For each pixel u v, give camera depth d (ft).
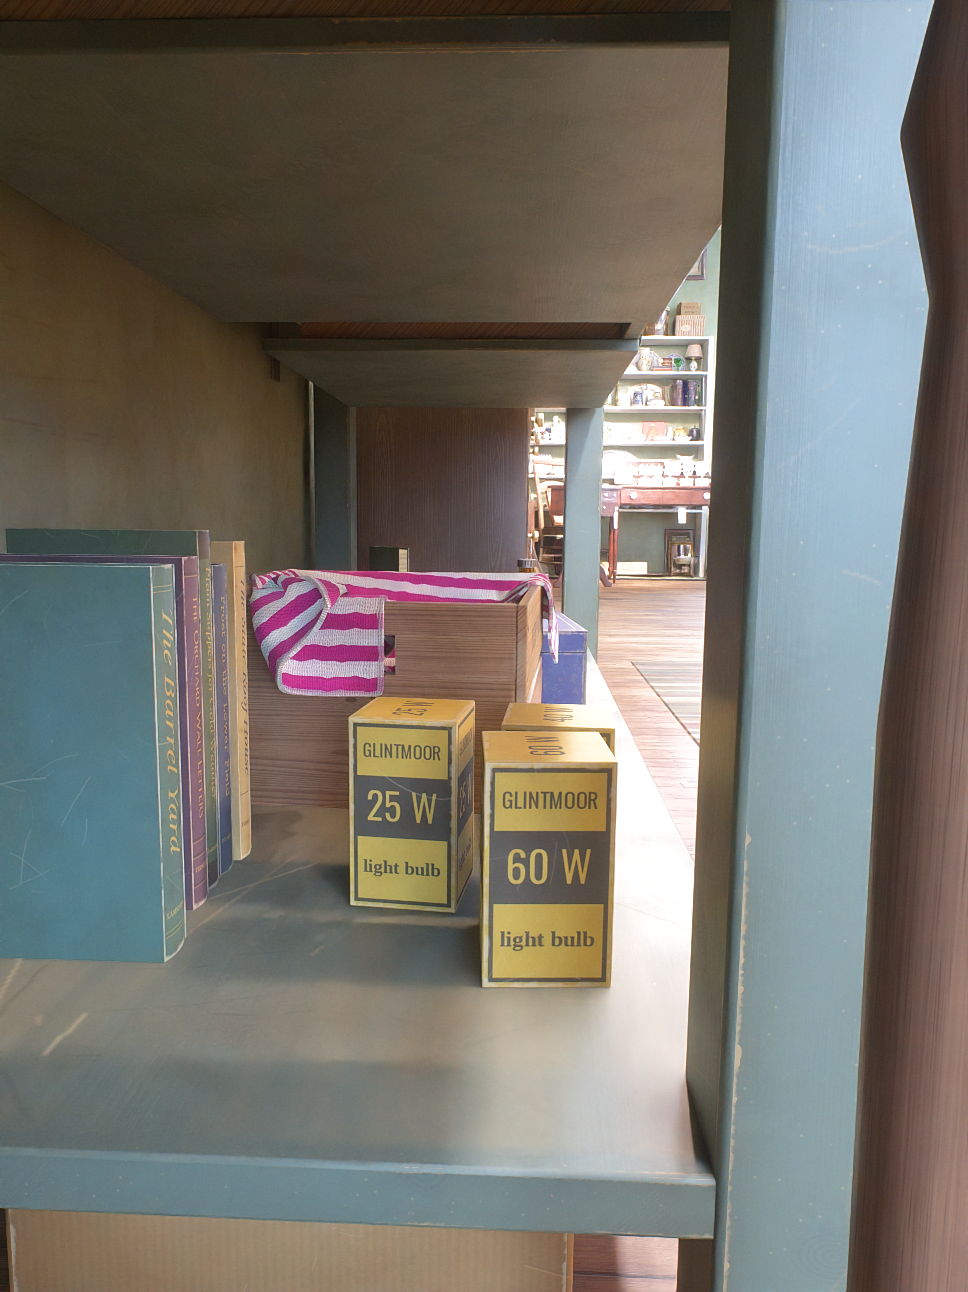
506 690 2.391
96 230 2.187
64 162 1.770
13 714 1.558
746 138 1.020
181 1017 1.431
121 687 1.543
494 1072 1.297
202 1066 1.304
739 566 1.019
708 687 1.179
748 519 0.988
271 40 1.339
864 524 0.974
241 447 4.527
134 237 2.239
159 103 1.514
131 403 3.264
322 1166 1.111
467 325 3.748
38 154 1.733
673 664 9.878
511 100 1.489
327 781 2.471
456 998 1.497
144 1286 1.600
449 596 3.459
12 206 2.495
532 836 1.499
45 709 1.554
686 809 4.910
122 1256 1.593
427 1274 1.601
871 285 0.943
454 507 6.296
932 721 0.529
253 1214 1.123
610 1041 1.378
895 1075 0.565
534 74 1.402
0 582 1.529
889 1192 0.575
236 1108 1.212
